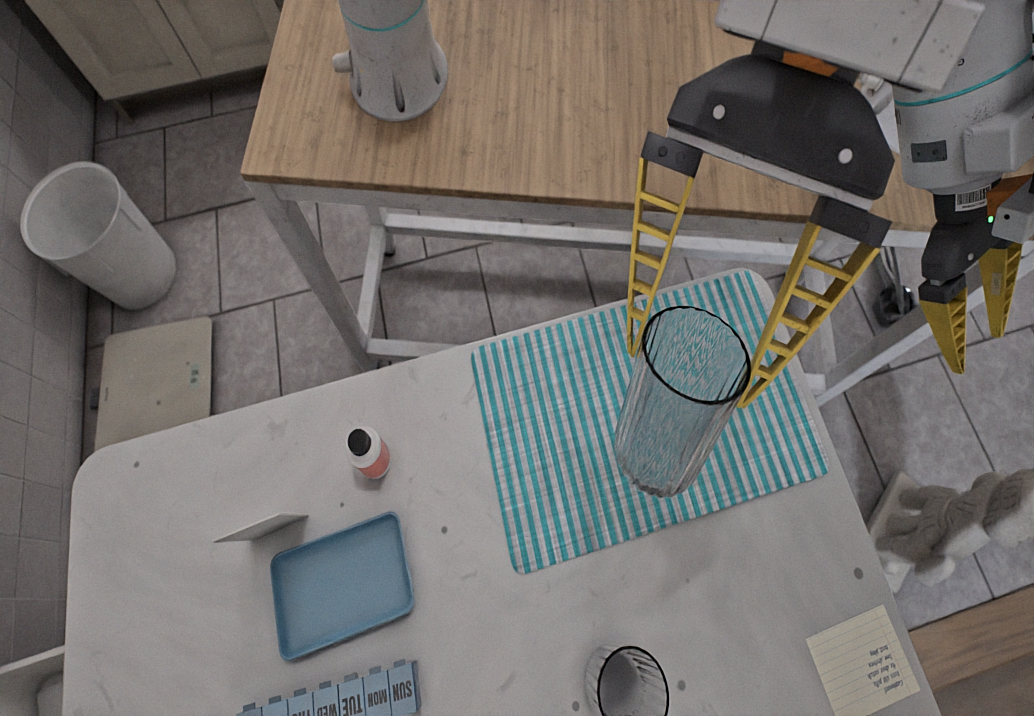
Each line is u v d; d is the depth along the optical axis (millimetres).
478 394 641
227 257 1547
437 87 802
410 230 1431
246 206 1601
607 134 792
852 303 1515
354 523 596
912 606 1268
